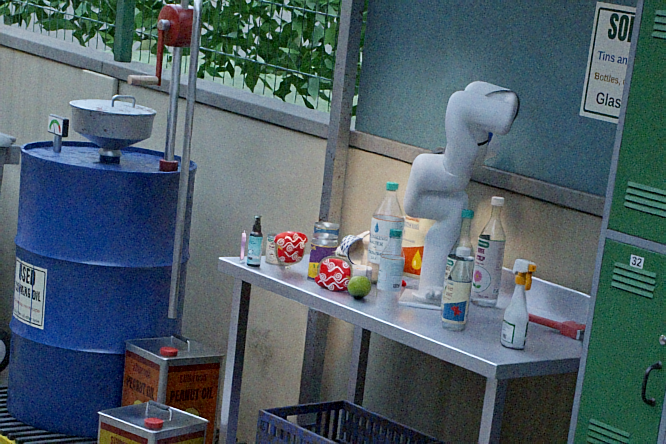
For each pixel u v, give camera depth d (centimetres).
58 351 611.1
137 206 599.2
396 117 570.9
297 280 522.8
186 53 667.8
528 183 527.4
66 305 606.3
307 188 608.6
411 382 576.7
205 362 600.1
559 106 517.0
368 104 580.7
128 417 555.0
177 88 606.9
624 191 436.4
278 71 719.9
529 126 526.8
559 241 521.6
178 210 582.2
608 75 501.9
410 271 533.3
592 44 505.5
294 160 612.6
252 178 631.6
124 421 550.5
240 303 542.6
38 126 738.8
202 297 661.5
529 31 523.5
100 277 602.8
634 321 437.5
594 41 504.8
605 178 506.1
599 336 446.7
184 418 560.7
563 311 516.3
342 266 513.7
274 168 621.5
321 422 614.2
